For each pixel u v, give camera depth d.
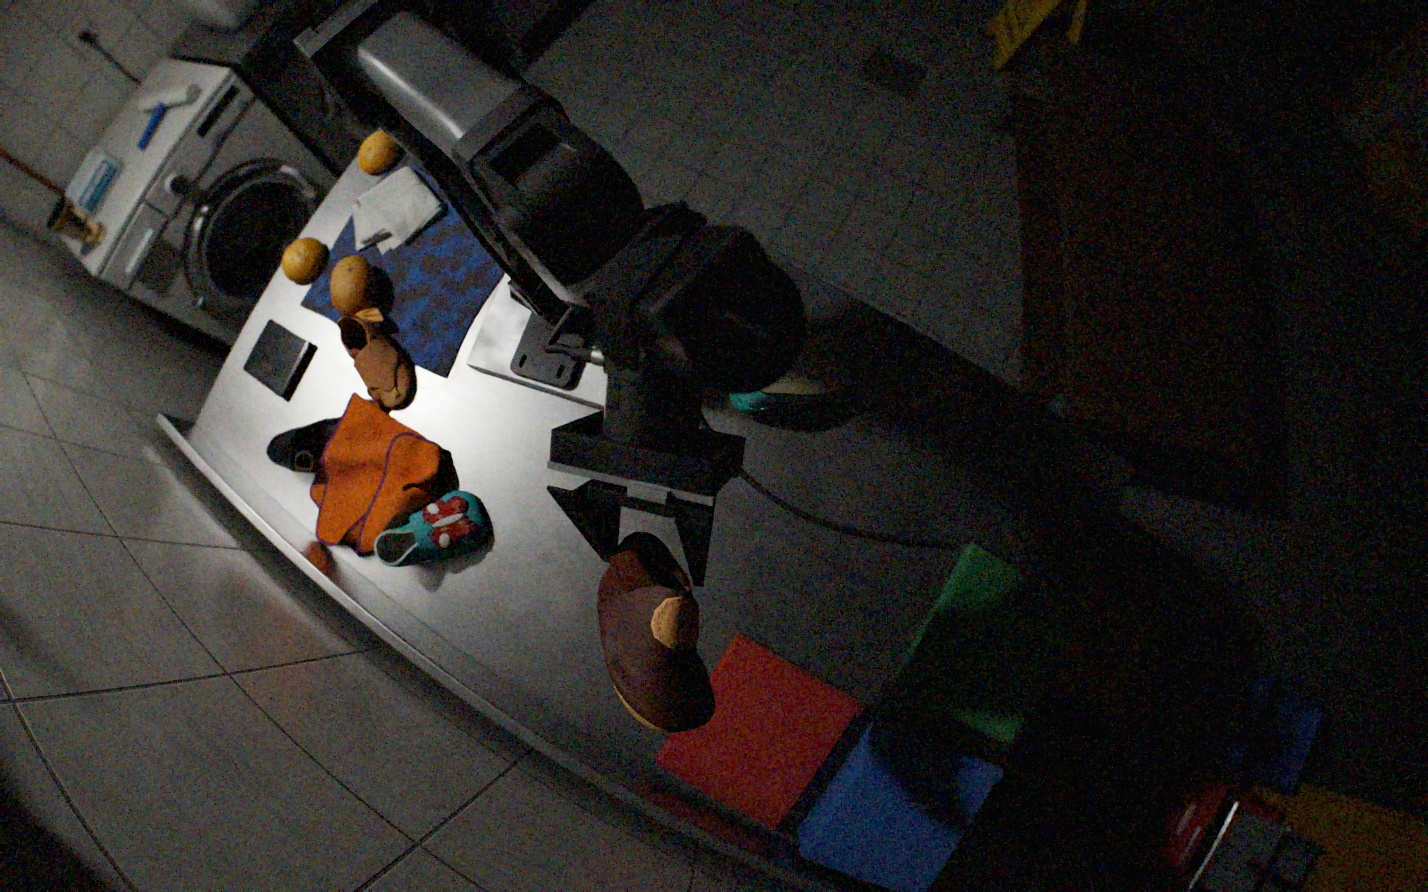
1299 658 1.305
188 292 1.213
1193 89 1.688
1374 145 1.439
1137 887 1.028
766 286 0.253
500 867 0.359
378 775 0.380
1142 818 1.180
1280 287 1.521
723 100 1.769
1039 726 1.325
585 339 0.670
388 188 0.737
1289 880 0.715
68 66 0.789
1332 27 1.759
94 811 0.162
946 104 1.718
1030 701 0.556
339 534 0.679
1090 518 0.620
